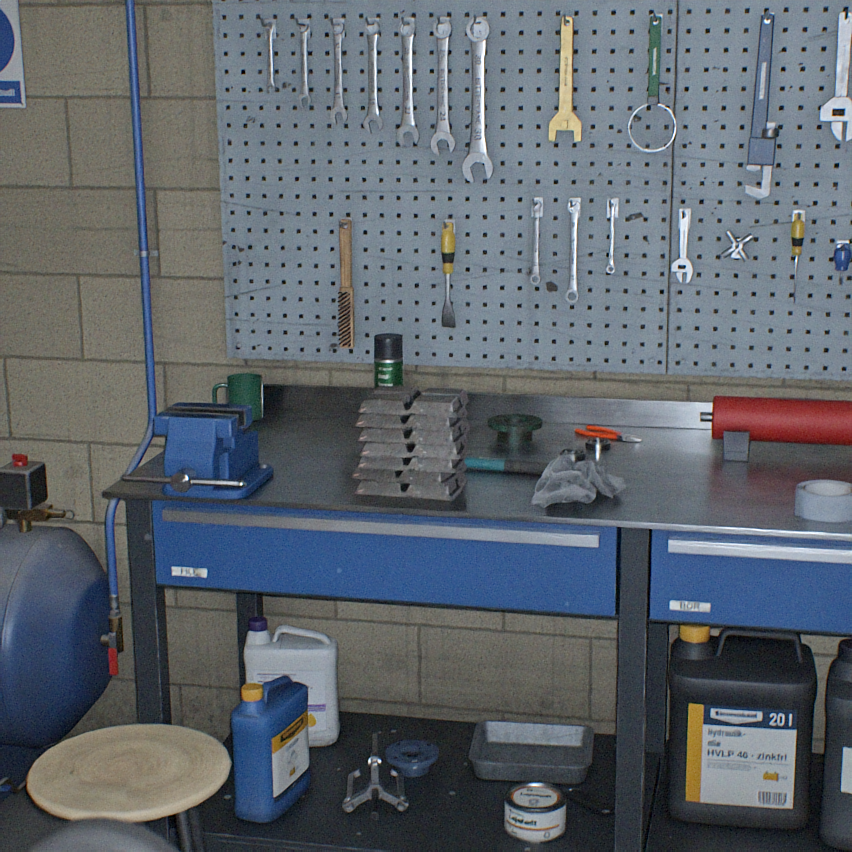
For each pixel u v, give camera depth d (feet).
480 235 11.187
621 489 9.603
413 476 9.618
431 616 12.064
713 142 10.679
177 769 8.308
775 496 9.588
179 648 12.616
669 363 11.111
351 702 12.394
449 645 12.090
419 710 12.280
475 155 10.972
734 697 10.204
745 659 10.481
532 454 10.583
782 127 10.627
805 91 10.470
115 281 11.967
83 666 11.336
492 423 10.853
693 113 10.662
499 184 11.068
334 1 11.013
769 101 10.535
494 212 11.124
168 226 11.766
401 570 9.623
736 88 10.561
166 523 9.898
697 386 11.180
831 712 9.964
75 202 11.883
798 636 10.421
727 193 10.740
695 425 11.198
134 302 11.975
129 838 4.912
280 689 10.783
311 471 10.228
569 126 10.791
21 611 10.965
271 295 11.642
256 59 11.236
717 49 10.528
